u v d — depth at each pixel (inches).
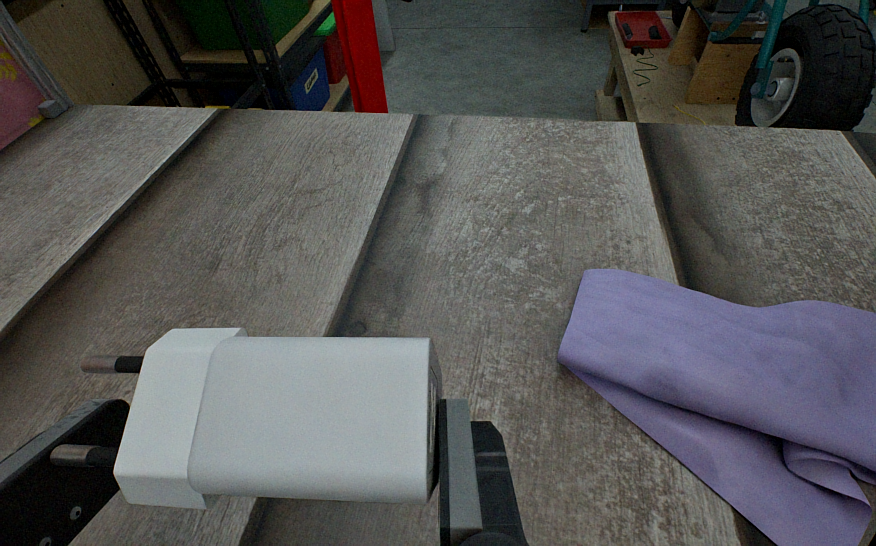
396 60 107.99
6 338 12.90
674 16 63.46
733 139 16.62
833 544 7.70
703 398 8.92
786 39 36.66
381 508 9.03
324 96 84.12
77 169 19.00
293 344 2.99
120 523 9.23
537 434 9.80
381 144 18.33
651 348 9.46
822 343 9.36
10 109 21.04
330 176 17.08
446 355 11.35
